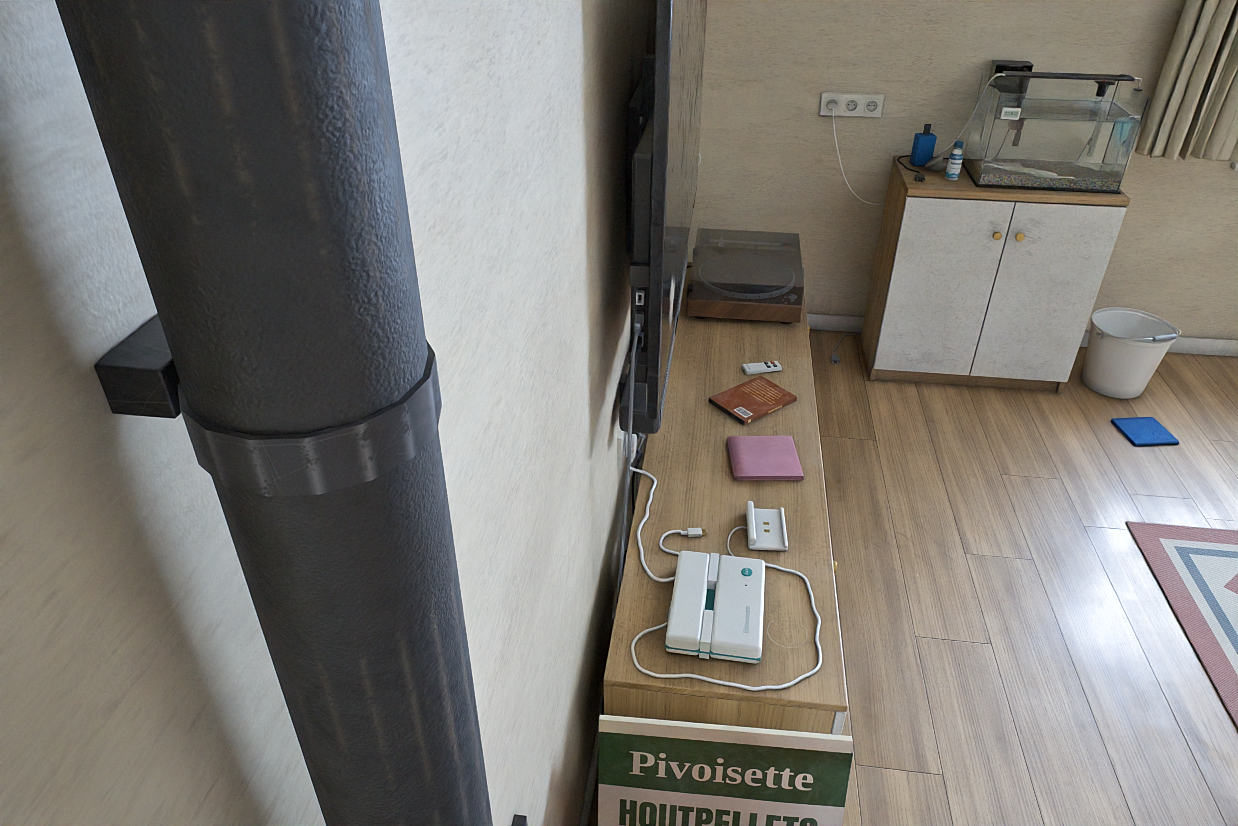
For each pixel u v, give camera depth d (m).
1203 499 2.698
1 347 0.246
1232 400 3.176
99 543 0.292
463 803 0.403
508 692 0.966
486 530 0.813
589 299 1.340
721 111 3.196
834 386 3.249
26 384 0.256
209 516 0.356
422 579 0.321
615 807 1.428
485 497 0.800
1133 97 2.987
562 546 1.262
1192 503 2.682
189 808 0.358
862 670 2.140
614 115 1.462
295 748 0.450
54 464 0.269
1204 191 3.126
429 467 0.308
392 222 0.257
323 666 0.322
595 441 1.537
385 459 0.281
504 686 0.943
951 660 2.166
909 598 2.343
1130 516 2.630
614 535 1.992
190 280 0.237
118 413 0.292
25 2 0.245
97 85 0.214
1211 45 2.732
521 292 0.881
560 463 1.191
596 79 1.247
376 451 0.277
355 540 0.292
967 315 3.065
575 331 1.232
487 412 0.784
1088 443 2.947
